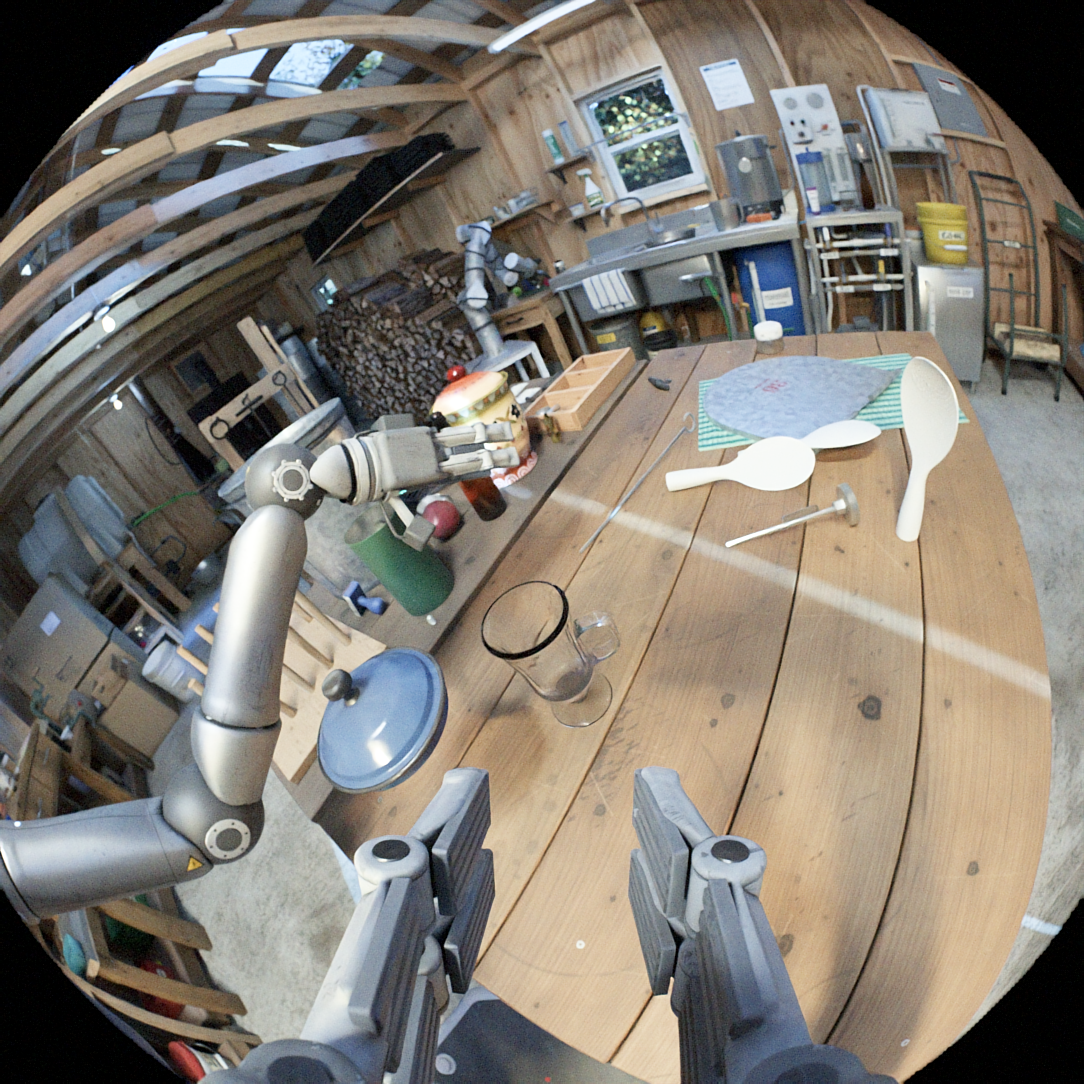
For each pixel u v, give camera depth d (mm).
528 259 2294
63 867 129
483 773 119
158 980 531
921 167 1060
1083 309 860
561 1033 199
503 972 249
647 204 2039
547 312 2321
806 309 1608
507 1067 420
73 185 500
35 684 1588
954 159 925
